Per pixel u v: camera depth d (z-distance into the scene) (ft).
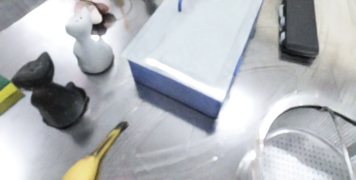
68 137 1.108
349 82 1.337
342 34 1.545
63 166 1.045
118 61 1.347
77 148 1.083
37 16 1.533
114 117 1.161
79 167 0.970
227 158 1.074
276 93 1.269
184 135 1.121
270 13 1.633
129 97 1.221
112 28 1.492
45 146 1.088
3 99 1.204
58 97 1.045
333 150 1.117
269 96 1.256
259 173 0.808
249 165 1.064
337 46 1.483
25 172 1.036
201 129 1.139
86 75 1.291
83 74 1.294
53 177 1.024
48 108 1.043
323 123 1.051
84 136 1.111
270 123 0.906
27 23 1.497
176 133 1.124
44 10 1.566
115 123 1.145
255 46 1.451
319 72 1.362
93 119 1.154
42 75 0.938
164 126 1.141
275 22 1.582
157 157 1.065
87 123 1.144
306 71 1.361
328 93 1.288
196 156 1.073
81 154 1.069
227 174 1.040
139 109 1.186
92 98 1.215
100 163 1.050
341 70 1.380
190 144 1.099
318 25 1.584
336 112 0.960
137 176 1.025
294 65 1.381
